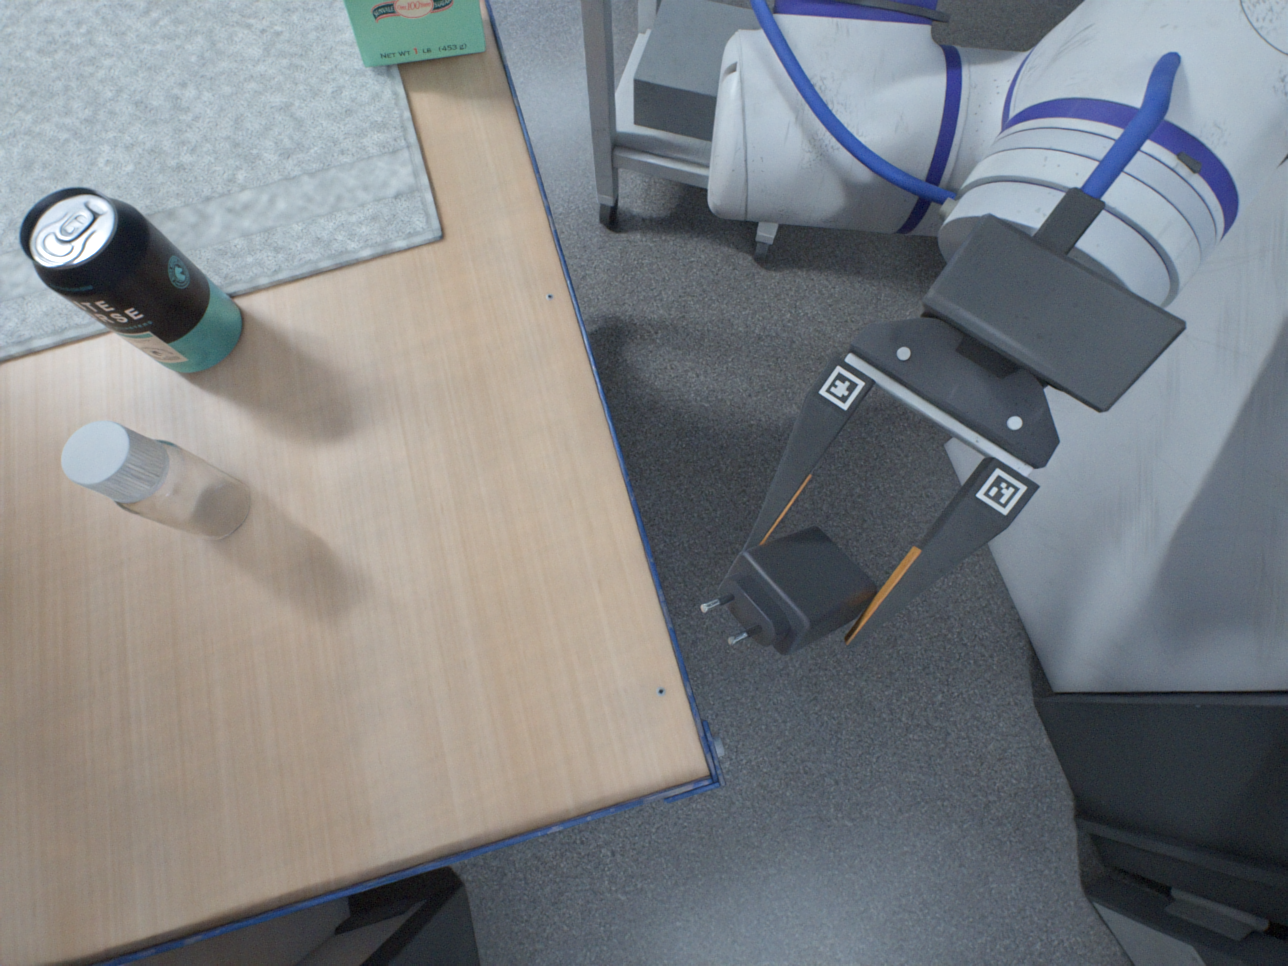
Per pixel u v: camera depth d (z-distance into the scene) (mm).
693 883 1064
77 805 331
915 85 340
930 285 1391
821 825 1088
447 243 429
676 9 1194
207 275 419
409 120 455
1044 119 254
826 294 1385
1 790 333
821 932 1042
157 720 343
